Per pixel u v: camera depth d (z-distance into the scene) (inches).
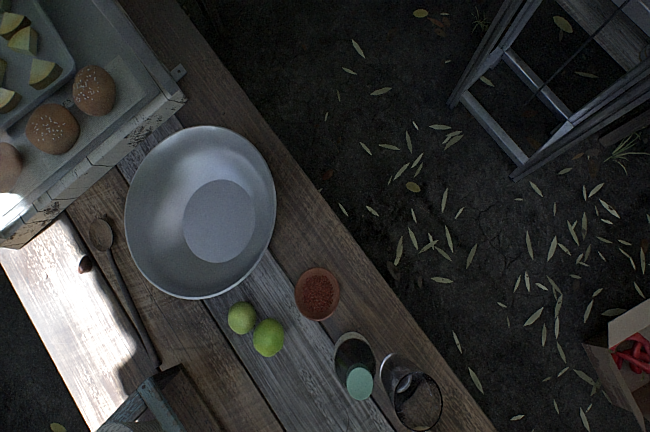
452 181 58.41
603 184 57.59
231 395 21.50
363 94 61.69
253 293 22.56
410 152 59.53
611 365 45.27
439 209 57.63
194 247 23.03
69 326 22.52
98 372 21.96
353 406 21.19
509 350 53.43
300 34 64.18
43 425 53.43
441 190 58.19
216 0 65.98
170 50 25.91
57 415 53.63
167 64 25.71
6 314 56.60
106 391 21.74
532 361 53.05
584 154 58.59
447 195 58.01
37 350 55.45
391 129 60.37
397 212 57.74
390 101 61.30
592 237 56.10
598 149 58.67
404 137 60.04
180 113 24.98
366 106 61.26
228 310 22.42
